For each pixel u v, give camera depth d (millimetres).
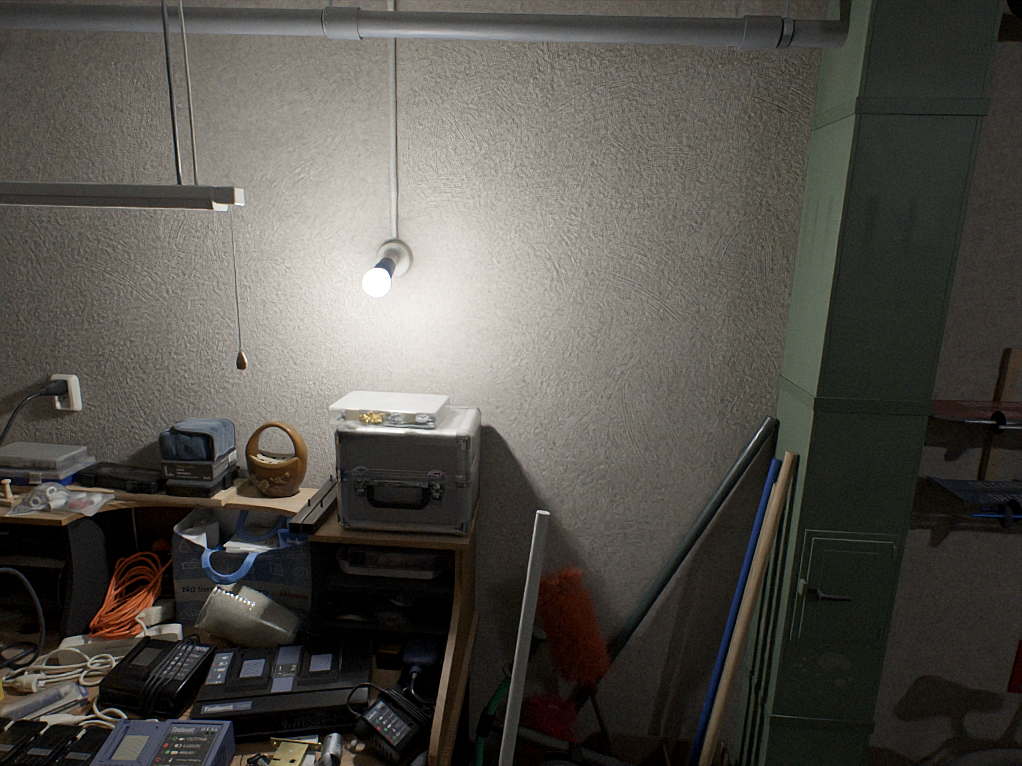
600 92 1481
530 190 1542
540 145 1517
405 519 1476
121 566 1707
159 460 1781
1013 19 1385
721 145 1487
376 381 1680
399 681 1375
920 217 1285
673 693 1823
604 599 1773
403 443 1433
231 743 1249
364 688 1356
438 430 1438
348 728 1335
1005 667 1727
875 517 1433
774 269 1540
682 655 1794
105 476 1658
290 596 1652
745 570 1630
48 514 1551
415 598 1680
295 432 1663
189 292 1664
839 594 1466
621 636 1754
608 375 1630
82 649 1521
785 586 1508
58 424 1779
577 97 1487
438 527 1473
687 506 1693
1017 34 1391
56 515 1547
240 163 1580
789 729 1571
